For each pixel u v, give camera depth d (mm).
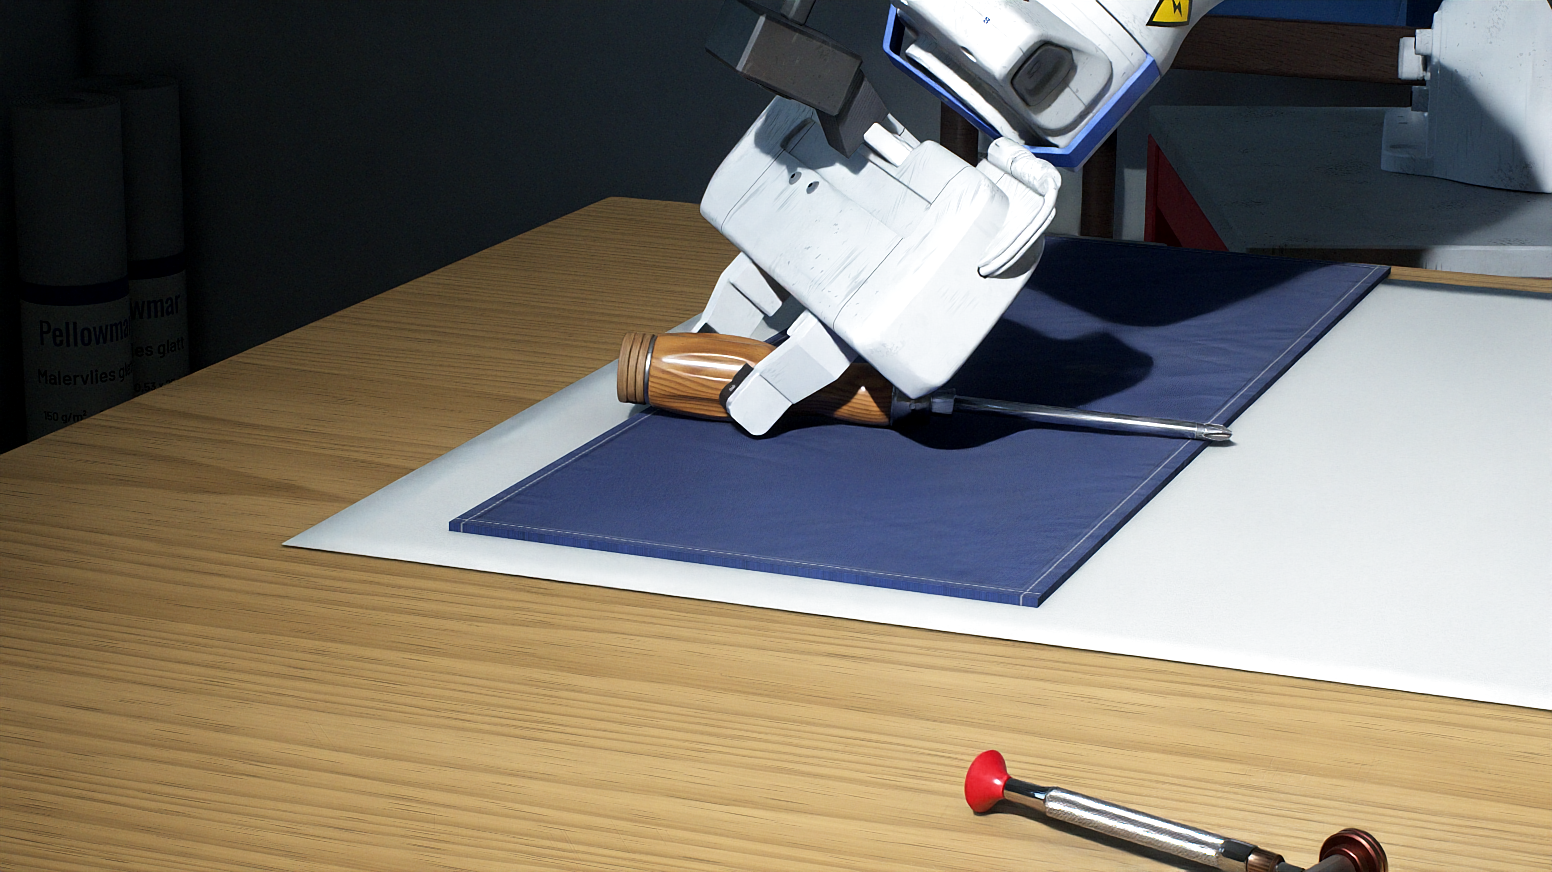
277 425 1216
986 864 824
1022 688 949
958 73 1178
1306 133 1845
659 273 1468
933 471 1150
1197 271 1463
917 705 934
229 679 949
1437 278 1474
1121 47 1171
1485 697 942
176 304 3341
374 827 843
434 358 1315
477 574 1046
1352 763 894
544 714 924
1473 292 1443
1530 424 1231
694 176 3185
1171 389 1262
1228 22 2455
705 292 1433
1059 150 1180
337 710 926
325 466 1164
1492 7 1692
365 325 1368
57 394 3218
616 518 1092
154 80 3315
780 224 1218
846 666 965
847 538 1073
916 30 1202
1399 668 965
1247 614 1012
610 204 1616
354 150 3317
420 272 3323
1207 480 1154
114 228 3203
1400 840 841
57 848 828
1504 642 989
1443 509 1123
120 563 1054
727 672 959
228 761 887
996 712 929
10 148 3306
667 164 3192
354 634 989
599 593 1029
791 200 1225
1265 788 875
